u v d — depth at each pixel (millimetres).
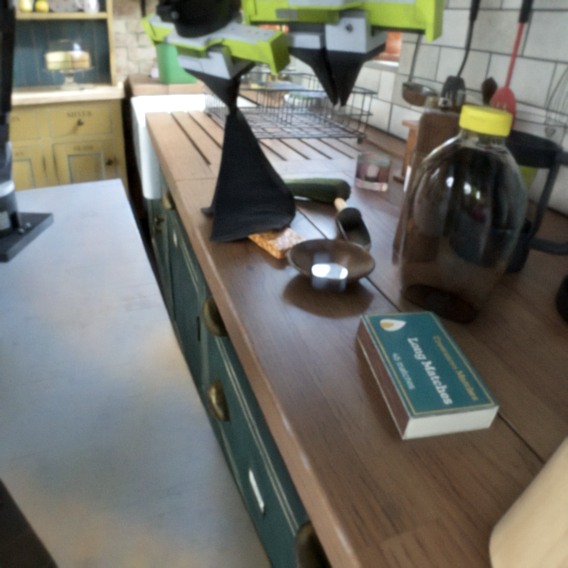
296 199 639
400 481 247
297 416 288
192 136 959
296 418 286
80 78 2181
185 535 264
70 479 290
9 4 432
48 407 345
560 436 278
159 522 270
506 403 305
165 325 455
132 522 268
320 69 372
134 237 629
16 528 240
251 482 610
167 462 312
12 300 473
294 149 909
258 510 601
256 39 353
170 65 1815
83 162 2030
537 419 292
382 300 417
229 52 386
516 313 412
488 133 315
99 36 2107
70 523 262
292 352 344
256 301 403
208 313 625
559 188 677
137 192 2651
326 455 261
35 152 1919
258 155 507
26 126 1846
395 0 297
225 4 369
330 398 303
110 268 549
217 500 288
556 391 317
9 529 239
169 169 738
